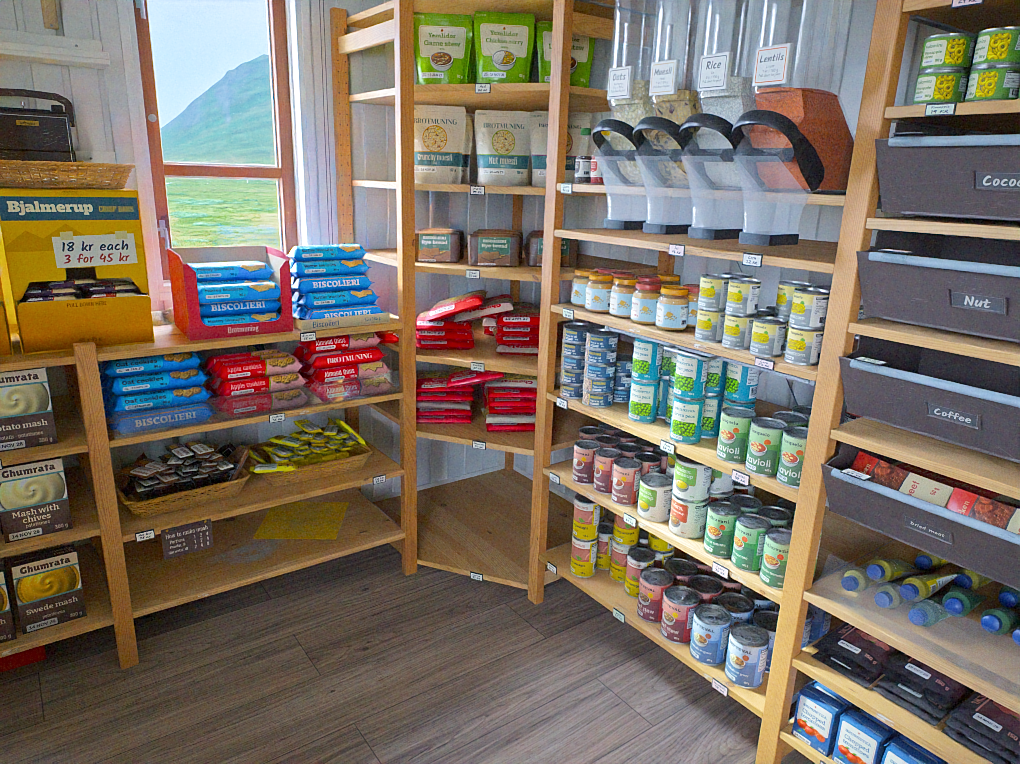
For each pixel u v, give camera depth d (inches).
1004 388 52.52
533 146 82.33
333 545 87.93
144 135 79.78
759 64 48.22
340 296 80.82
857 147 47.95
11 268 62.45
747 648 63.13
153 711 68.78
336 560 96.44
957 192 43.38
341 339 83.77
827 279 72.18
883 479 51.67
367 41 81.94
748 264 56.13
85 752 63.75
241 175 89.56
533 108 92.22
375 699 71.29
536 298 111.79
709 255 59.20
